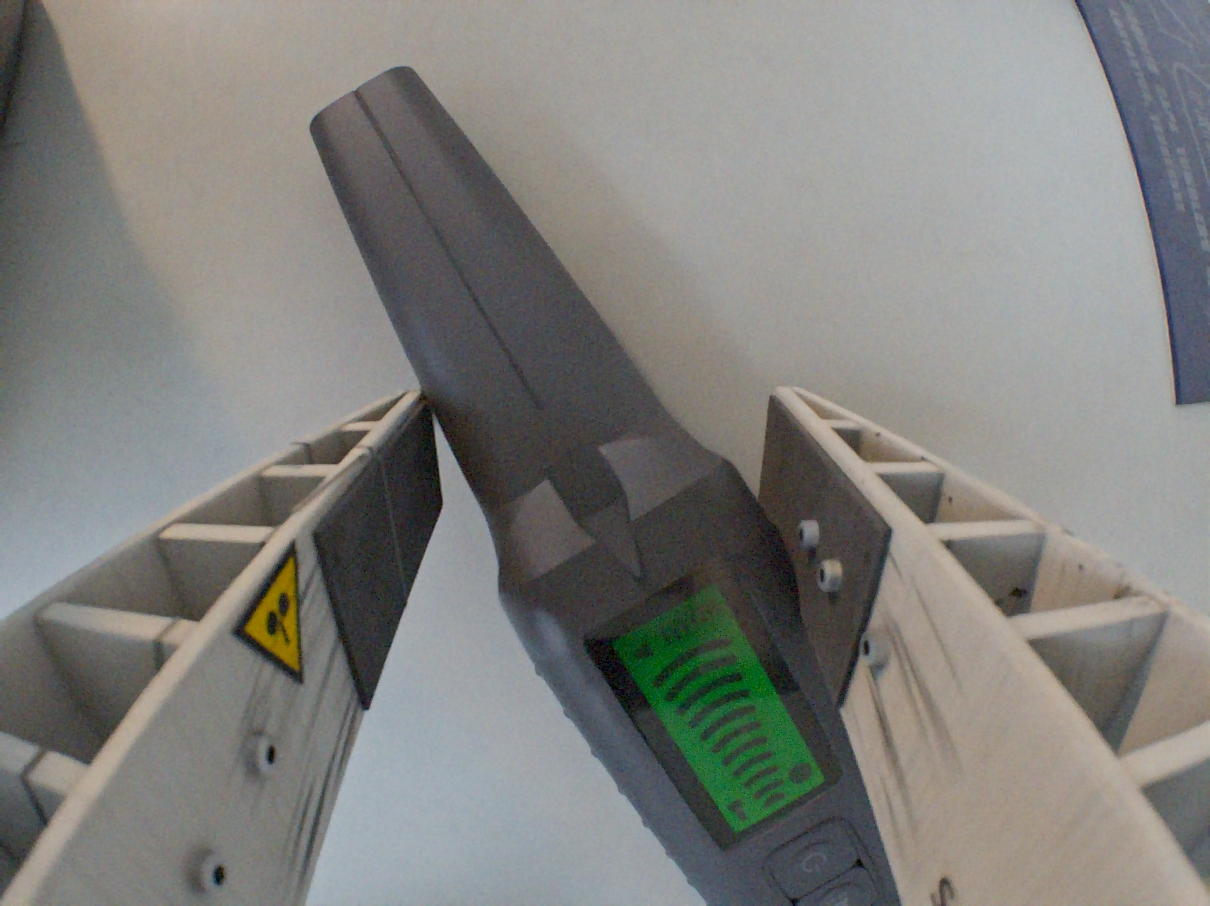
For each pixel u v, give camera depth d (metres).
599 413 0.087
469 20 0.110
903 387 0.116
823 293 0.115
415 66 0.111
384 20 0.110
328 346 0.112
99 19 0.106
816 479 0.075
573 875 0.118
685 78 0.112
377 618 0.070
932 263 0.115
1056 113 0.115
